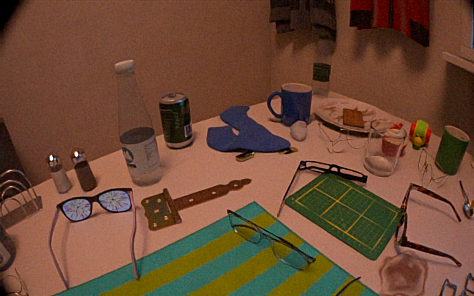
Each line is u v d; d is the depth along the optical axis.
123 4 0.728
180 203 0.404
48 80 0.667
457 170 0.434
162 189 0.437
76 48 0.693
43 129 0.725
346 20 0.862
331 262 0.301
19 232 0.307
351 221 0.359
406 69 0.746
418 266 0.270
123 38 0.799
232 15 1.043
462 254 0.263
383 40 0.773
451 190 0.399
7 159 0.475
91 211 0.361
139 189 0.436
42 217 0.351
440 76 0.637
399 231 0.333
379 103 0.902
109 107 0.889
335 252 0.316
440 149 0.456
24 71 0.577
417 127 0.534
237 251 0.325
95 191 0.427
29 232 0.313
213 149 0.551
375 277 0.271
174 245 0.332
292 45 1.150
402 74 0.768
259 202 0.409
